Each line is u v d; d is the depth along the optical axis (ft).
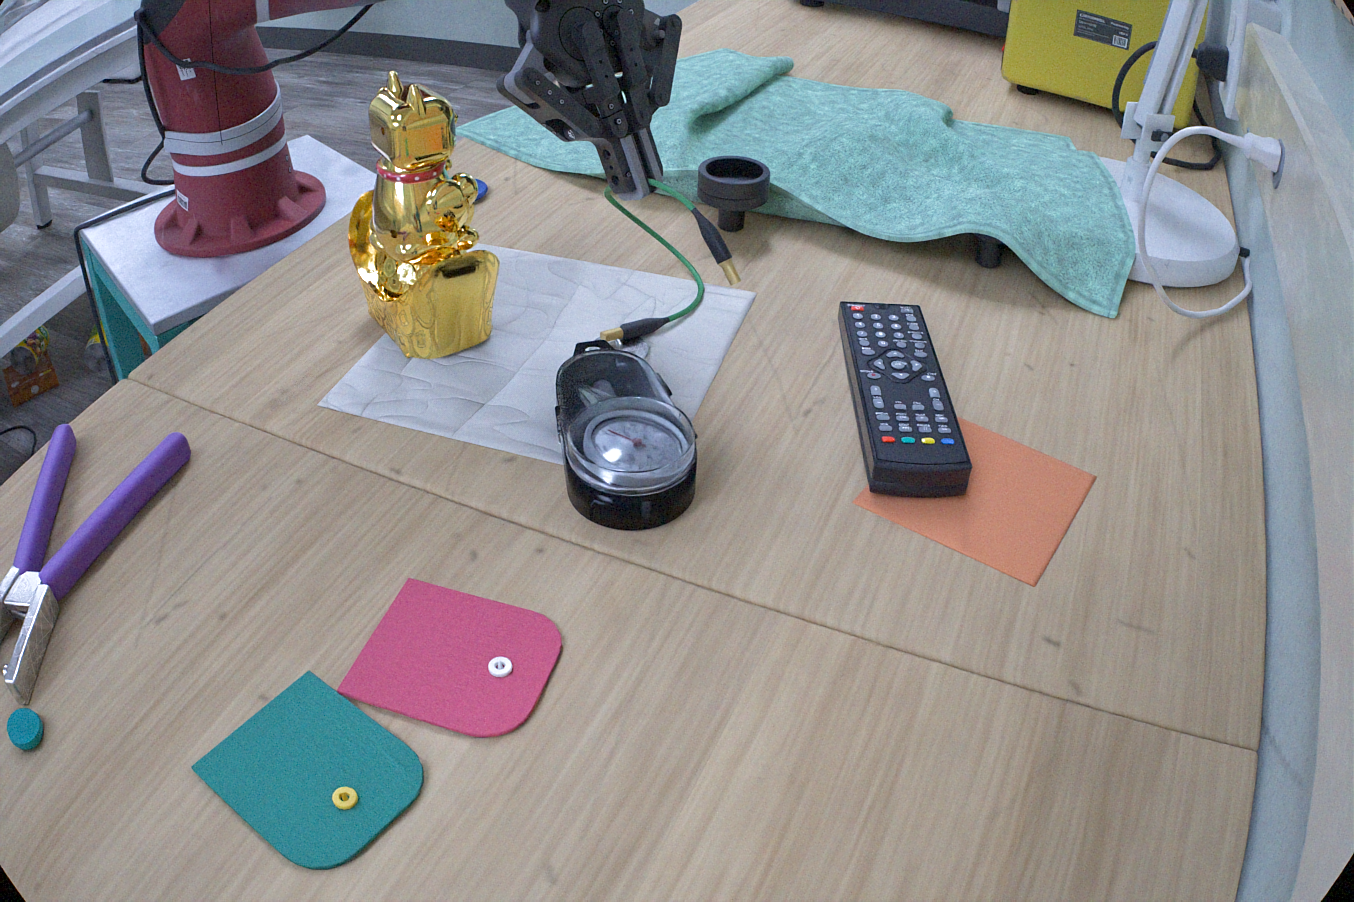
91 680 1.324
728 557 1.589
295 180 3.664
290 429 1.800
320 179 3.896
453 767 1.273
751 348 2.038
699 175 2.334
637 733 1.329
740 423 1.850
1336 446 1.062
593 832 1.208
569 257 2.304
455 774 1.265
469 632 1.439
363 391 1.890
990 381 1.979
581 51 1.775
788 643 1.457
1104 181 2.547
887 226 2.370
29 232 8.573
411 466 1.732
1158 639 1.459
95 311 3.909
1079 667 1.421
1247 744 1.293
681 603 1.512
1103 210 2.420
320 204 3.651
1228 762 1.267
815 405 1.899
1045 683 1.399
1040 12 3.116
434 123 1.751
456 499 1.679
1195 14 2.175
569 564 1.567
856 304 2.053
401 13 11.595
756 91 3.120
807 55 3.536
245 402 1.859
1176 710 1.350
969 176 2.640
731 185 2.284
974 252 2.397
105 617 1.423
